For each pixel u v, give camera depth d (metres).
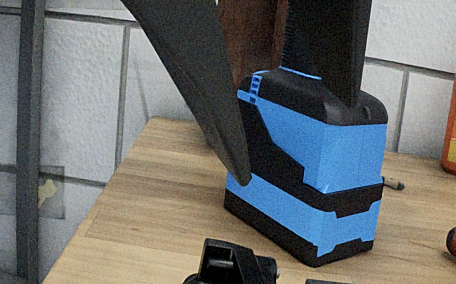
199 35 0.098
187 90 0.126
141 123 0.727
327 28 0.131
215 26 0.099
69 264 0.318
